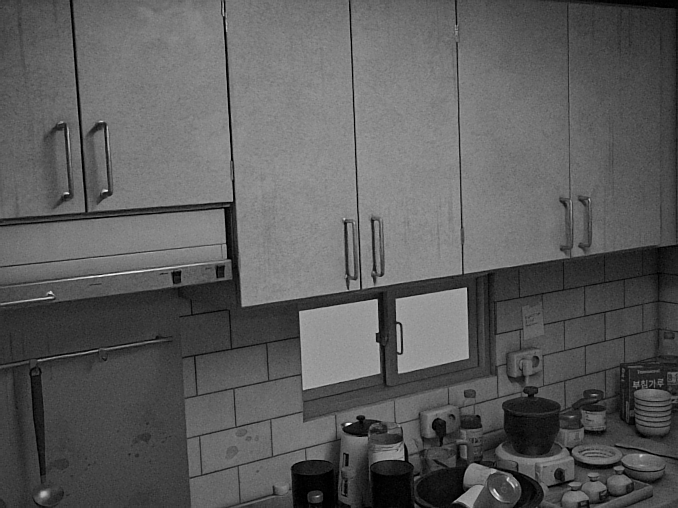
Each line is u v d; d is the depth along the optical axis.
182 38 1.741
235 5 1.800
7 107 1.567
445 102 2.128
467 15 2.147
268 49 1.850
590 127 2.422
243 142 1.832
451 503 2.132
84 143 1.648
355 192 1.999
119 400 2.054
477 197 2.208
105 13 1.653
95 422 2.026
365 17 1.981
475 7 2.160
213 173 1.799
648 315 3.130
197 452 2.177
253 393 2.254
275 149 1.876
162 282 1.757
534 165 2.312
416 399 2.558
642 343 3.122
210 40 1.775
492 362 2.743
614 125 2.477
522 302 2.773
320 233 1.954
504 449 2.510
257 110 1.845
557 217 2.374
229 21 1.795
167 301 2.103
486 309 2.727
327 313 2.492
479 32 2.173
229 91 1.808
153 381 2.098
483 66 2.188
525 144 2.288
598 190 2.459
